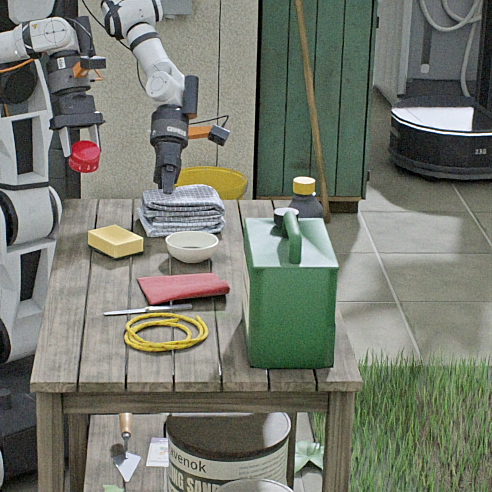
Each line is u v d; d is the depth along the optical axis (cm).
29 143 347.3
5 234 343.4
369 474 358.8
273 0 515.9
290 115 531.7
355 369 241.4
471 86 704.8
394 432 377.8
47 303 264.5
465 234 533.1
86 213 313.3
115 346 247.3
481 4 688.7
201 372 238.4
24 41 296.9
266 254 238.9
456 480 352.6
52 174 538.2
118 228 294.0
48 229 351.2
